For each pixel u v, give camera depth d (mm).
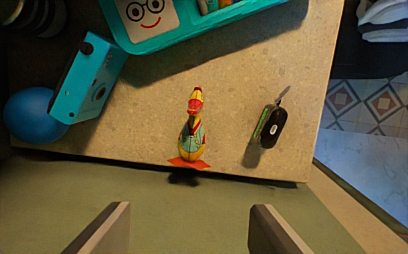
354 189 408
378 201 1136
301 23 303
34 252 183
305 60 310
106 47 256
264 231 76
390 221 312
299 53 309
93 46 256
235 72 316
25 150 384
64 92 266
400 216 1145
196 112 231
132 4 259
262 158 335
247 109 324
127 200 273
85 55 258
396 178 1113
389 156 1096
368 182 1122
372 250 238
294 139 329
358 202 358
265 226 78
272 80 316
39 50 321
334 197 354
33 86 330
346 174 1119
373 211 334
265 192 338
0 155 339
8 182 281
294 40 306
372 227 282
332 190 379
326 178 432
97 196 274
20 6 235
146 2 258
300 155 332
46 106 294
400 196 1128
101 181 312
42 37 306
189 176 362
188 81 320
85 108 284
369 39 754
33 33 275
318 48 307
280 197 328
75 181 303
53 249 188
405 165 1101
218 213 269
